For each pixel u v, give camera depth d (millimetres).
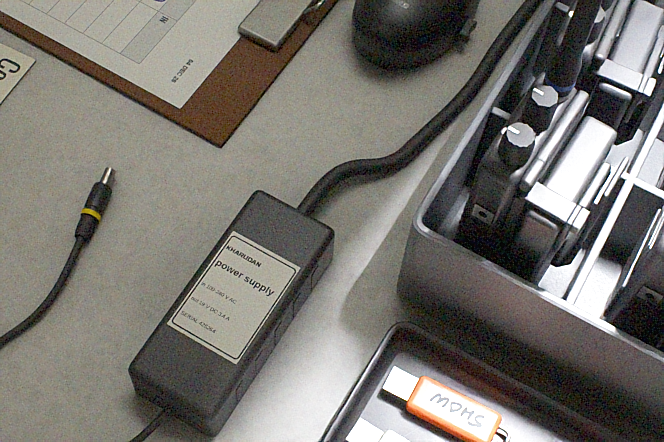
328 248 478
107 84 545
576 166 413
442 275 451
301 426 461
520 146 384
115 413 460
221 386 437
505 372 478
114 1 569
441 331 487
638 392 440
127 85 543
